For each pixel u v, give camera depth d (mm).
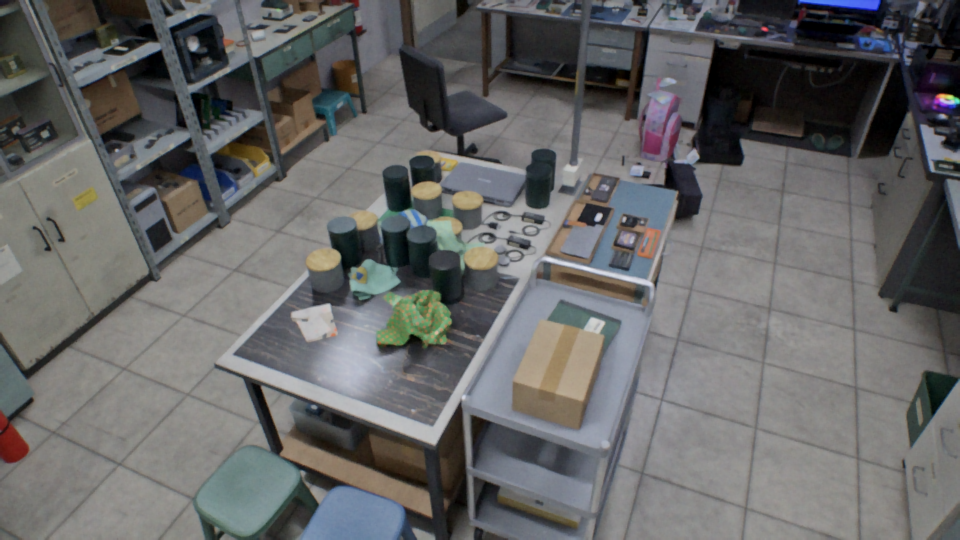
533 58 5542
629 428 2702
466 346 2068
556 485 1981
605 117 4959
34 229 2789
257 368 2014
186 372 2998
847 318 3184
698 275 3467
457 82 5537
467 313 2188
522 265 2386
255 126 4253
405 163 4471
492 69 5745
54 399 2884
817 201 4000
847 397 2800
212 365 3030
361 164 4474
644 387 2872
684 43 4358
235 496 1998
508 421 1775
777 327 3146
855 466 2531
